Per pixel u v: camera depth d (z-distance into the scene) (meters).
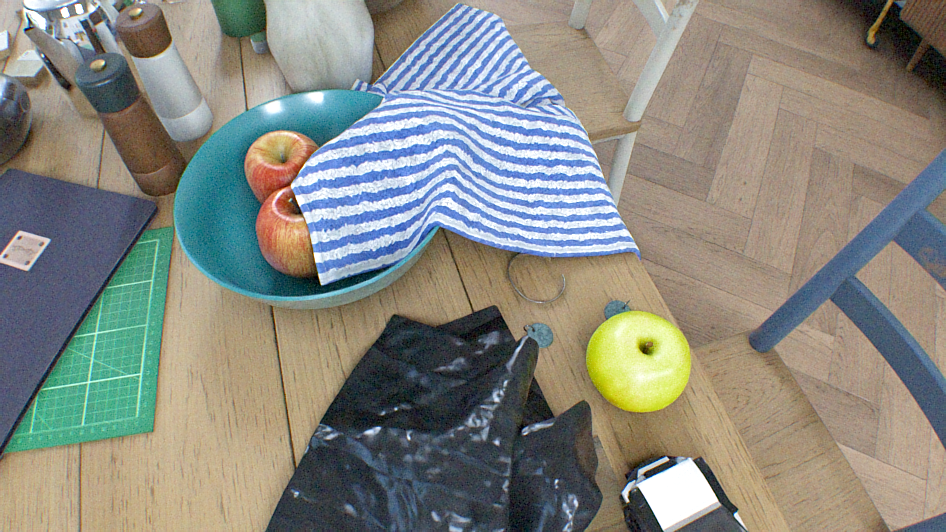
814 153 1.718
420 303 0.518
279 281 0.499
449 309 0.515
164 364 0.476
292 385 0.470
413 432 0.411
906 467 1.161
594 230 0.564
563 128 0.604
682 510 0.377
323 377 0.474
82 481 0.416
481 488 0.383
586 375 0.481
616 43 2.010
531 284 0.532
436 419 0.427
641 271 0.543
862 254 0.635
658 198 1.590
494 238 0.500
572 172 0.590
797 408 0.771
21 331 0.475
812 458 0.730
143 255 0.537
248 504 0.414
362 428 0.428
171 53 0.553
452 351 0.474
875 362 1.309
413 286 0.528
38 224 0.545
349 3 0.585
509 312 0.514
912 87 1.953
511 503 0.404
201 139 0.634
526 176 0.576
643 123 1.768
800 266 1.468
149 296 0.511
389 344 0.491
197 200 0.497
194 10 0.788
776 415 0.765
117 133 0.509
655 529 0.369
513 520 0.402
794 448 0.739
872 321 0.655
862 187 1.642
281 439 0.443
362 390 0.458
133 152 0.529
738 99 1.855
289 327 0.500
